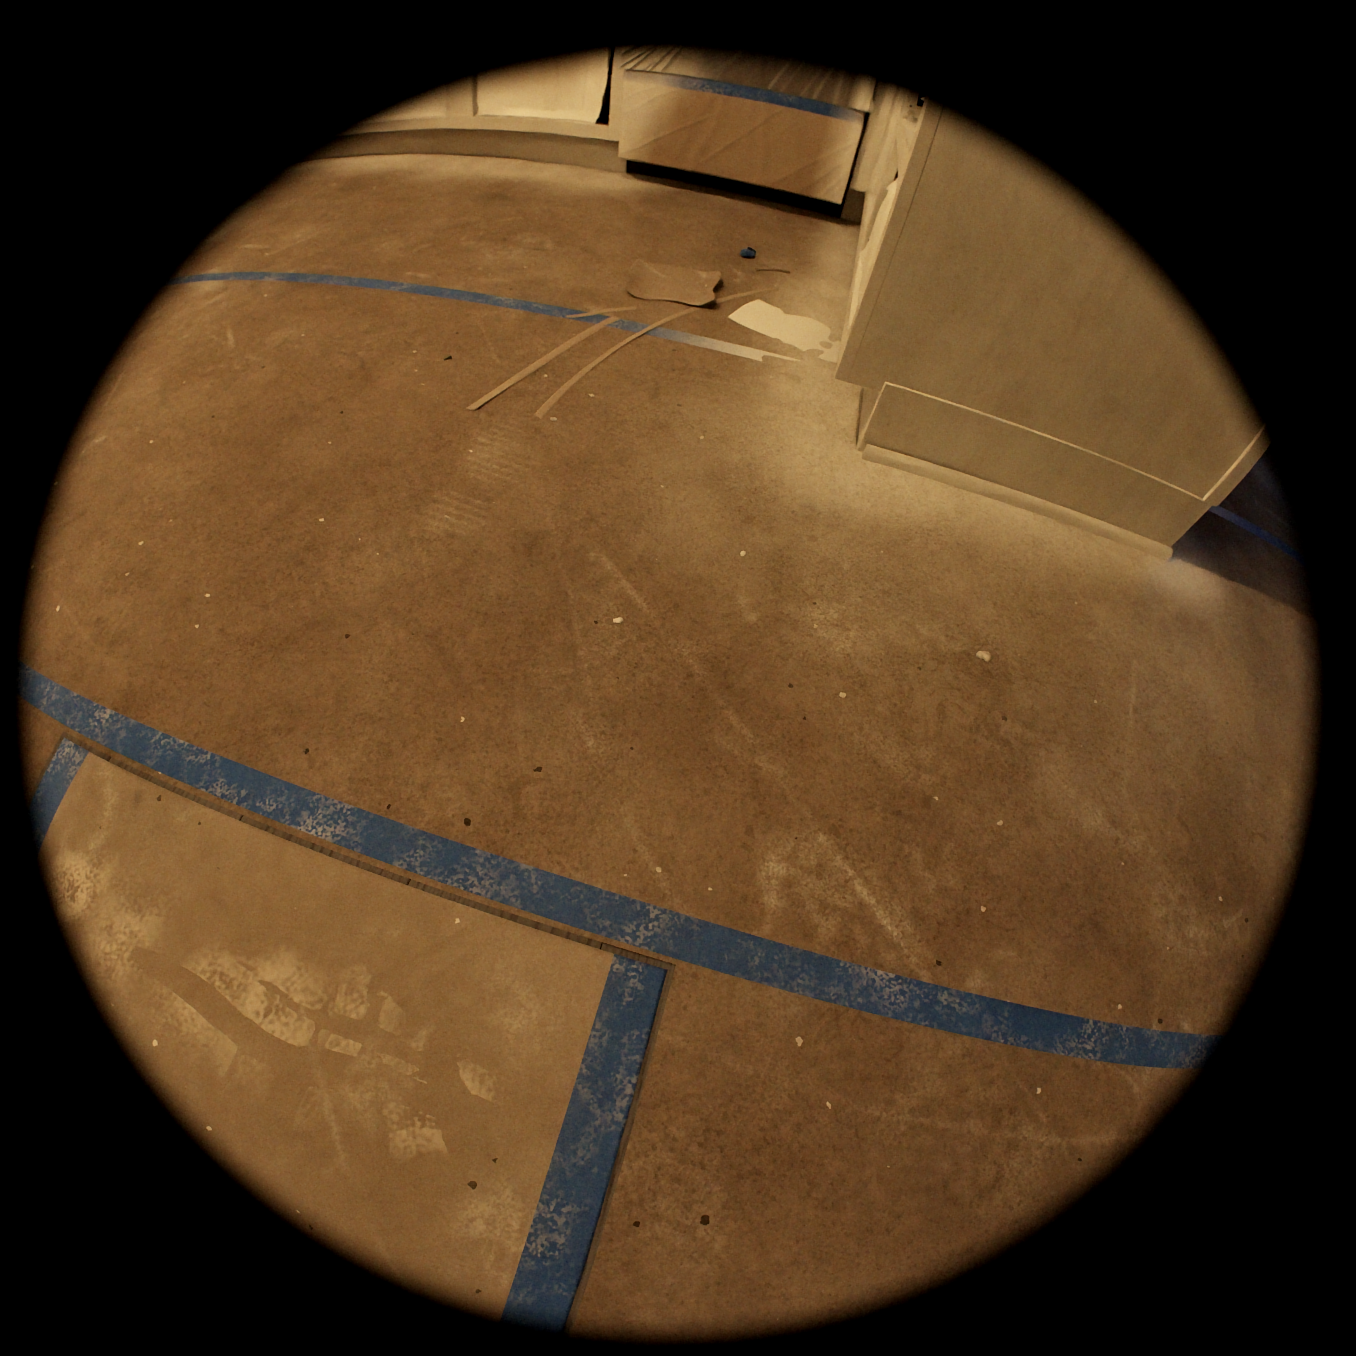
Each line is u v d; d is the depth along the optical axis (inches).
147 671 21.89
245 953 17.36
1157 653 28.49
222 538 25.76
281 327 35.48
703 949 19.17
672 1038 17.72
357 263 40.92
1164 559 32.56
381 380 32.92
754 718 23.86
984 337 26.36
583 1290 13.83
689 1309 13.74
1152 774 24.58
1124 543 32.66
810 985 18.90
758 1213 15.37
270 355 33.67
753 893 20.29
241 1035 16.09
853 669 25.65
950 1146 16.64
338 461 29.03
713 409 34.30
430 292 38.89
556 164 56.47
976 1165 16.35
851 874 20.99
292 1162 14.50
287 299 37.55
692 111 47.36
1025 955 20.01
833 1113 16.98
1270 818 24.07
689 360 36.88
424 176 52.82
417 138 55.98
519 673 23.76
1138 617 29.67
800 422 34.57
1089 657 27.68
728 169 51.41
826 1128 16.74
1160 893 21.67
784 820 21.77
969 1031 18.53
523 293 39.71
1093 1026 18.82
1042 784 23.71
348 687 22.61
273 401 31.24
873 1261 14.73
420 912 18.79
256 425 30.06
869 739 23.93
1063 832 22.68
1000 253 22.90
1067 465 30.38
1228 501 37.94
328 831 19.70
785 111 45.47
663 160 52.01
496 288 39.83
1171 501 29.78
